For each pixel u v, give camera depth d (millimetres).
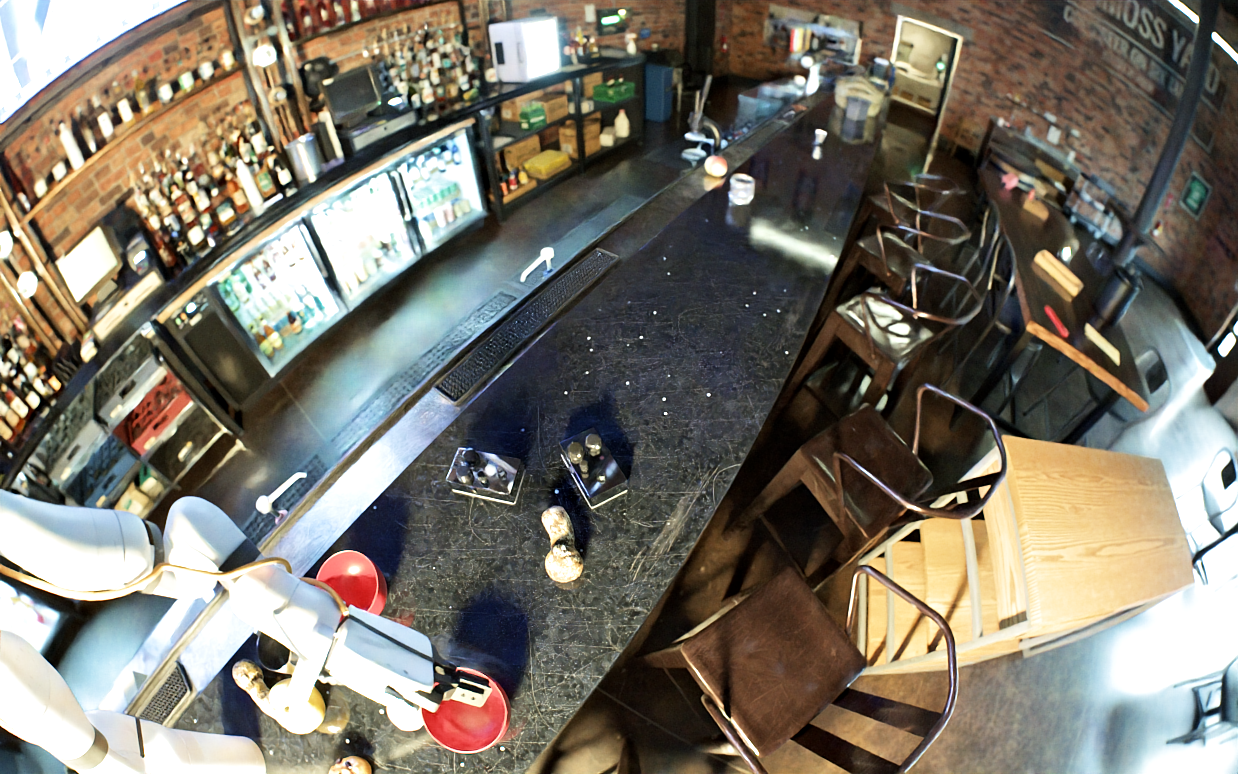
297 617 296
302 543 658
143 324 1329
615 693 1301
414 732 451
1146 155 2379
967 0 3353
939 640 896
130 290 1240
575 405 831
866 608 1399
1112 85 2284
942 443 1856
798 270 1087
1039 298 1265
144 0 724
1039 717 821
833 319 1481
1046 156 3767
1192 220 2014
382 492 718
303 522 687
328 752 408
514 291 2784
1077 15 2052
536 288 1075
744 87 6791
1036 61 3176
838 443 1111
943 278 2798
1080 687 807
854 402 2078
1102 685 740
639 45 4665
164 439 1647
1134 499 567
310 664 261
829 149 1758
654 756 1132
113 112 1036
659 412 811
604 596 596
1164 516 487
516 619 575
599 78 3984
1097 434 1694
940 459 1797
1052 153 3684
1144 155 2415
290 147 1775
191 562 255
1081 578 506
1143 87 1775
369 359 2456
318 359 2489
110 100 980
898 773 376
